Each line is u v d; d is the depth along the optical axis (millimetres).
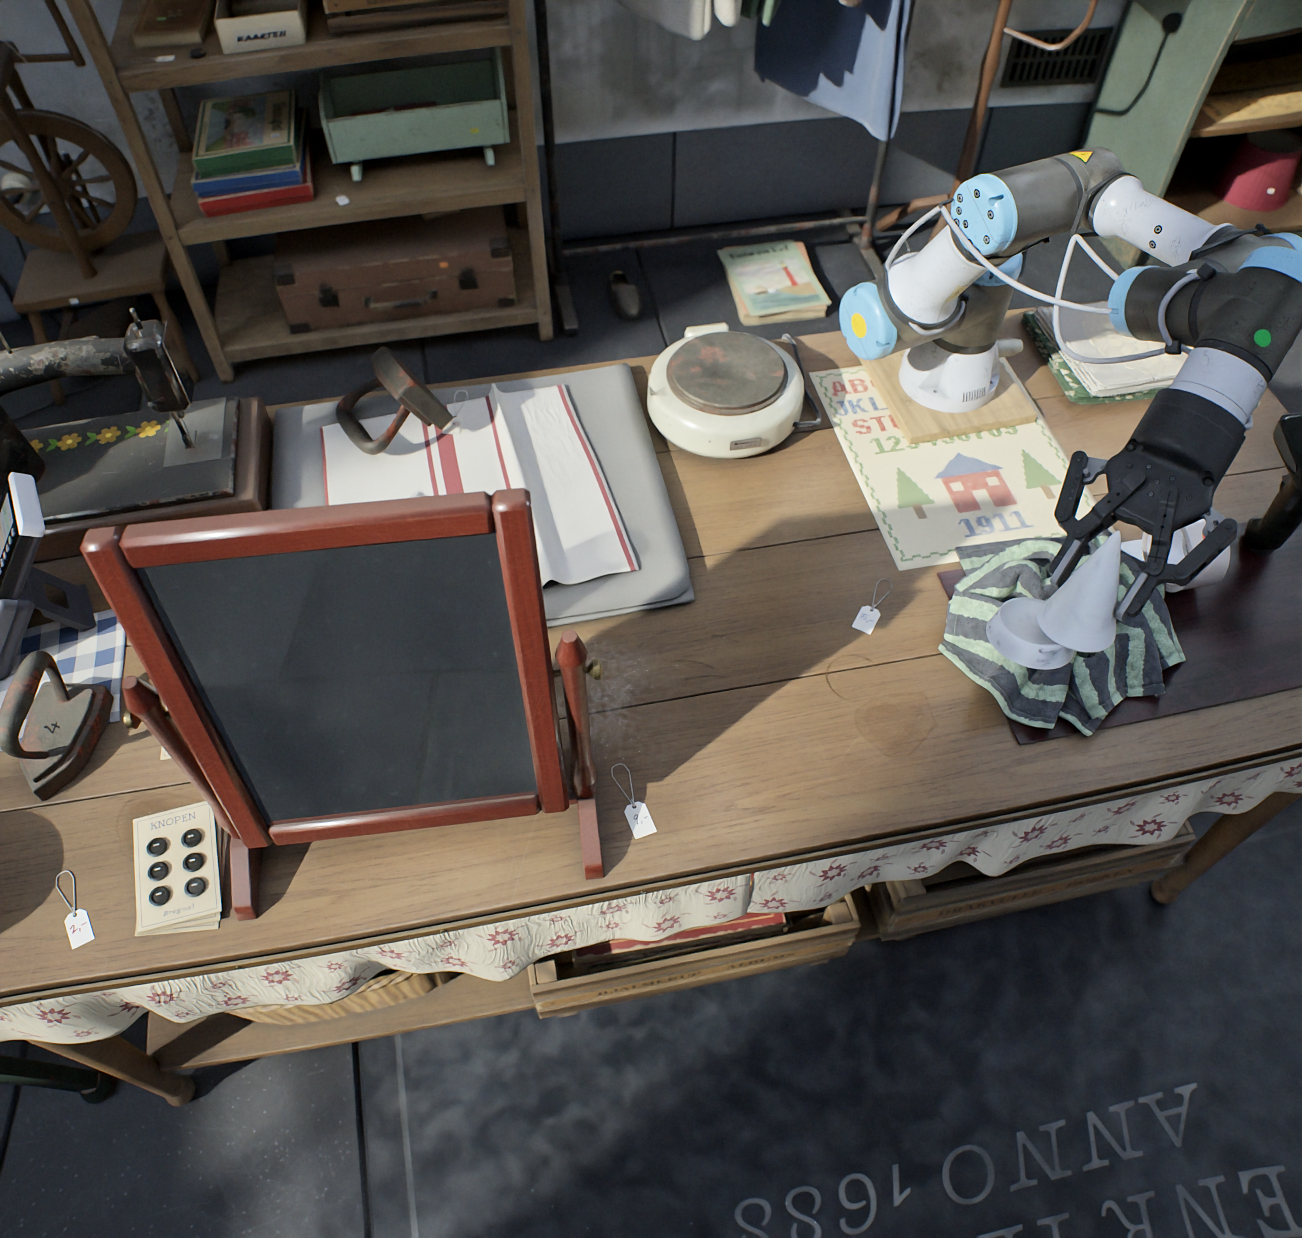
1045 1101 1516
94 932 916
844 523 1223
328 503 1217
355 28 1939
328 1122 1500
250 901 917
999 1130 1492
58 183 2159
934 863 1071
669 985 1439
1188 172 2969
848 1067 1553
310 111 2431
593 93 2546
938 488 1257
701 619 1135
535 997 1356
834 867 1007
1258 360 726
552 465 1257
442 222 2468
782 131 2734
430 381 2516
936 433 1297
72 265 2350
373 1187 1446
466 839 976
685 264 2811
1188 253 877
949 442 1306
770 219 2962
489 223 2465
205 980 926
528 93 2084
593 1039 1580
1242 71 2691
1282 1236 1414
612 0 2364
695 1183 1454
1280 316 722
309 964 949
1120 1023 1585
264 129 2166
